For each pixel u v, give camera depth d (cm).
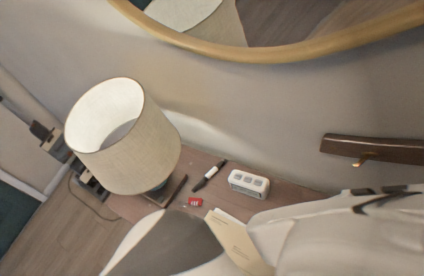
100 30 63.1
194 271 20.4
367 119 41.3
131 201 88.6
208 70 51.3
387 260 17.9
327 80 38.3
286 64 39.2
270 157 63.6
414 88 36.4
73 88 114.9
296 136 51.3
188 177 81.2
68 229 200.8
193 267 20.3
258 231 30.0
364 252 18.4
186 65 54.3
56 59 98.0
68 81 111.1
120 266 22.7
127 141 51.6
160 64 59.8
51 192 231.5
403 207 25.6
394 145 42.3
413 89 36.5
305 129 48.3
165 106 75.8
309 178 61.1
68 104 145.2
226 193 72.5
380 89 37.3
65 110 163.3
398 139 42.6
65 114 173.8
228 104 56.6
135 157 54.8
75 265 181.9
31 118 194.0
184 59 53.1
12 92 178.3
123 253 23.6
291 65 38.9
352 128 43.5
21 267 210.0
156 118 55.2
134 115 75.4
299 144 52.8
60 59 95.5
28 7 75.9
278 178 66.7
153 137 54.7
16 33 100.8
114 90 66.1
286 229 27.7
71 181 224.4
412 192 27.1
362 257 18.2
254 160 70.0
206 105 62.3
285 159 60.3
